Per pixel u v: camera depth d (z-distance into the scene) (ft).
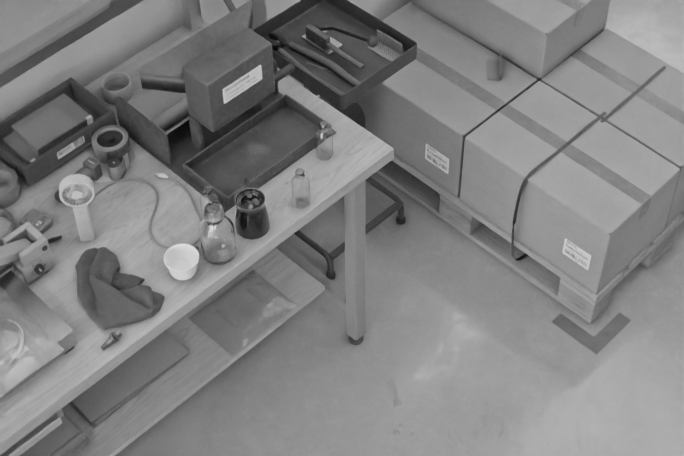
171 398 11.835
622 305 13.346
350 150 10.778
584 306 13.064
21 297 9.504
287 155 10.561
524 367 12.835
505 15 13.365
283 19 12.298
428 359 12.913
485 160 12.938
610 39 14.005
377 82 11.734
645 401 12.537
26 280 9.751
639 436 12.266
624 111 13.232
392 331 13.150
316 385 12.710
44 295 9.760
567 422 12.390
